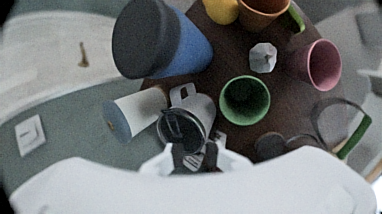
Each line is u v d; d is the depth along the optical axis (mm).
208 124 154
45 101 86
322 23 326
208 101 196
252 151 245
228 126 245
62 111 126
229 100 190
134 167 209
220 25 163
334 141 123
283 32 121
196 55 109
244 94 198
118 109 130
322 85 77
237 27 153
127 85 360
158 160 60
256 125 216
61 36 156
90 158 140
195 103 163
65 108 136
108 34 448
